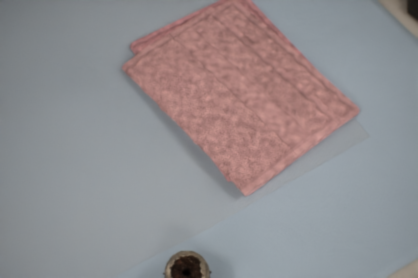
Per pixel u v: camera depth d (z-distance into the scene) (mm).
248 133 625
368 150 626
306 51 705
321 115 635
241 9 731
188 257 523
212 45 695
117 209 598
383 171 612
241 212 592
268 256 565
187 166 623
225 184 610
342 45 708
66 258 571
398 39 709
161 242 577
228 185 609
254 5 745
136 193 608
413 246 564
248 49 690
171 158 629
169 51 692
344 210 588
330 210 589
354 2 745
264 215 589
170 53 690
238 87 659
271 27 723
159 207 598
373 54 698
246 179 594
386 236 571
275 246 570
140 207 599
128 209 598
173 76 671
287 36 719
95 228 588
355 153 625
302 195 599
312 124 629
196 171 619
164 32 720
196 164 624
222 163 602
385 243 567
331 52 702
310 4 747
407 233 572
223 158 606
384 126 642
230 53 687
